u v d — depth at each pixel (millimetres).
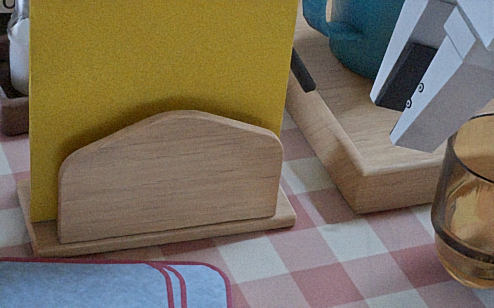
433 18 479
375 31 900
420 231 798
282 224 783
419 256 778
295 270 756
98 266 735
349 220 800
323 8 857
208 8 701
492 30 412
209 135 723
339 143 812
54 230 749
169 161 726
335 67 938
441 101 463
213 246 766
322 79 922
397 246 784
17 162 815
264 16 716
